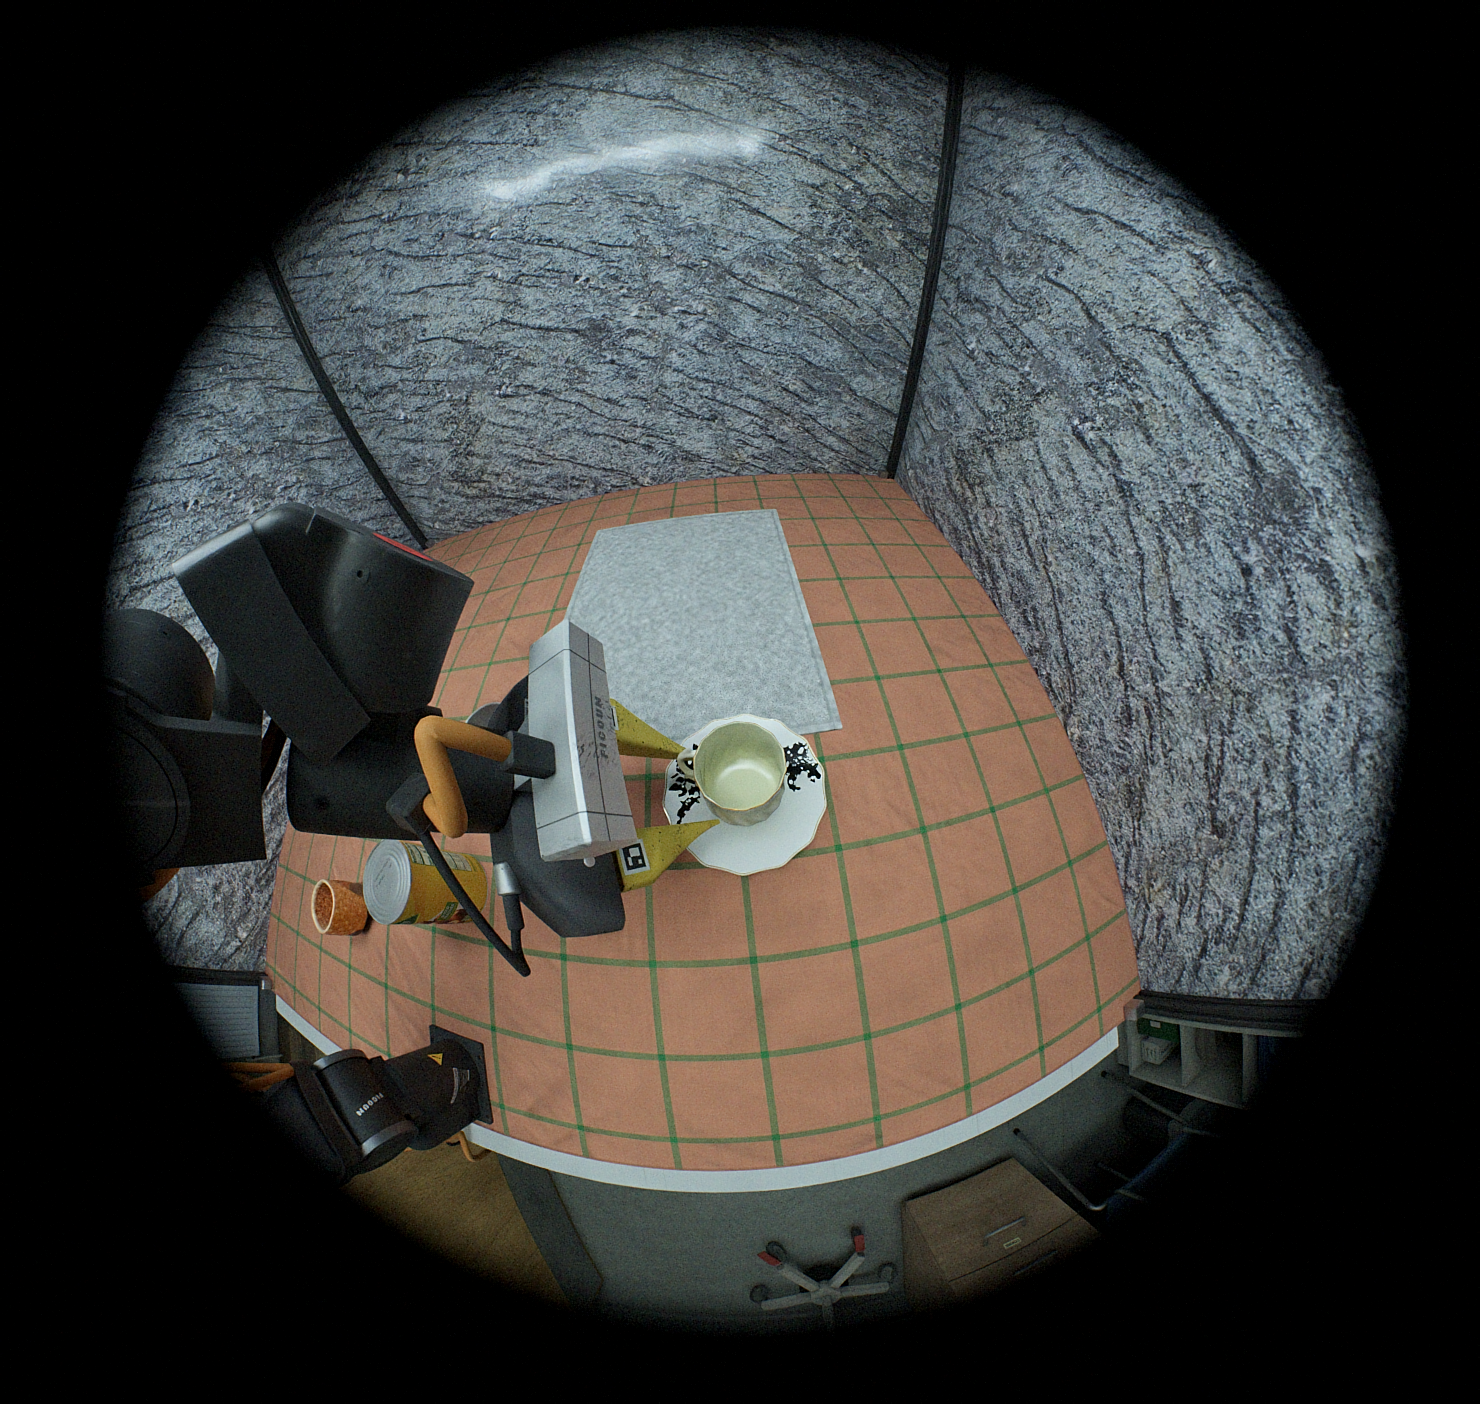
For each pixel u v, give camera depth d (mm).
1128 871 207
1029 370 245
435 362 307
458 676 387
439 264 166
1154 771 196
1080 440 223
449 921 193
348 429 303
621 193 175
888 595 451
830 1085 157
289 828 223
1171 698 179
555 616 442
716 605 435
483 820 101
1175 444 121
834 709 349
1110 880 219
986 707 349
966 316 293
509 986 193
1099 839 247
